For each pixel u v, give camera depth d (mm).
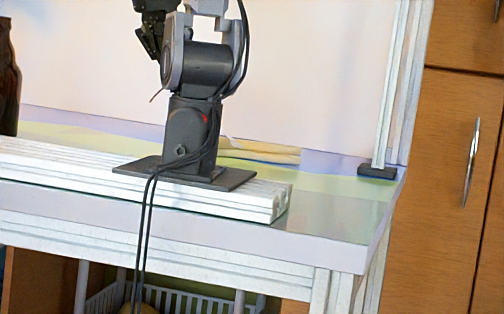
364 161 1603
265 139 1689
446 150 1865
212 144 1015
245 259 1002
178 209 1014
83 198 1025
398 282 1922
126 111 1743
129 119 1744
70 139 1414
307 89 1659
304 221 1038
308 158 1548
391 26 1612
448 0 1826
